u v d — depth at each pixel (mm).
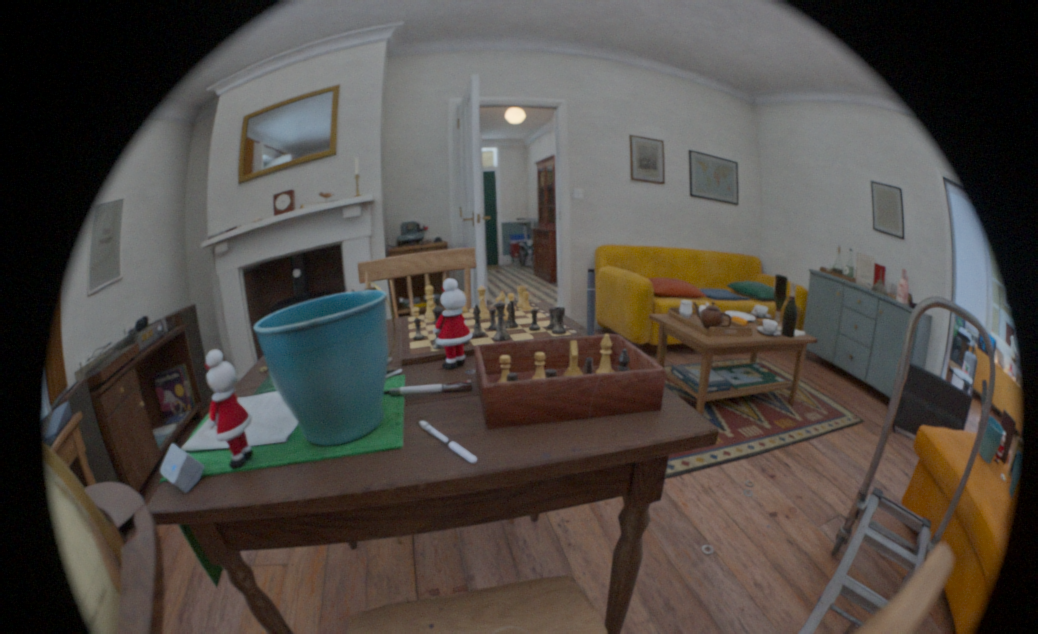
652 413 553
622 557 662
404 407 588
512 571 1246
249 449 453
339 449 480
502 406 512
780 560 1179
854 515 1017
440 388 619
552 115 4984
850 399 2295
